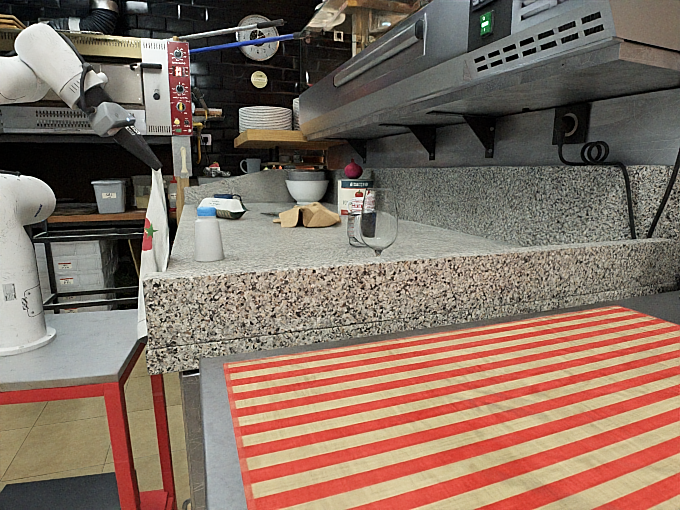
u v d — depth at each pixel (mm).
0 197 662
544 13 606
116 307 2622
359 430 285
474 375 363
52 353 712
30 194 727
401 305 505
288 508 216
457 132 1277
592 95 796
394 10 1654
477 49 757
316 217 1334
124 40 2125
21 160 2802
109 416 656
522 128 1023
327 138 1876
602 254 608
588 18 572
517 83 720
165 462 1022
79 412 1746
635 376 358
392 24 1802
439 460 254
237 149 3333
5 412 1727
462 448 265
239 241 1069
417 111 1054
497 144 1112
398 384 348
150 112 2181
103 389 646
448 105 954
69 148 2864
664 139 706
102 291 2374
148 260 773
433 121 1254
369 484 234
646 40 545
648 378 354
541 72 668
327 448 265
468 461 253
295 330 464
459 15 798
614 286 632
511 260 550
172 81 2190
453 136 1299
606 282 624
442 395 330
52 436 1578
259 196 2386
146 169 3087
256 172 2354
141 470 1409
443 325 532
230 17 3120
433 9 881
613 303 568
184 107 2229
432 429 286
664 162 709
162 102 2191
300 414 303
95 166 2967
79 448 1513
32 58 656
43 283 2324
